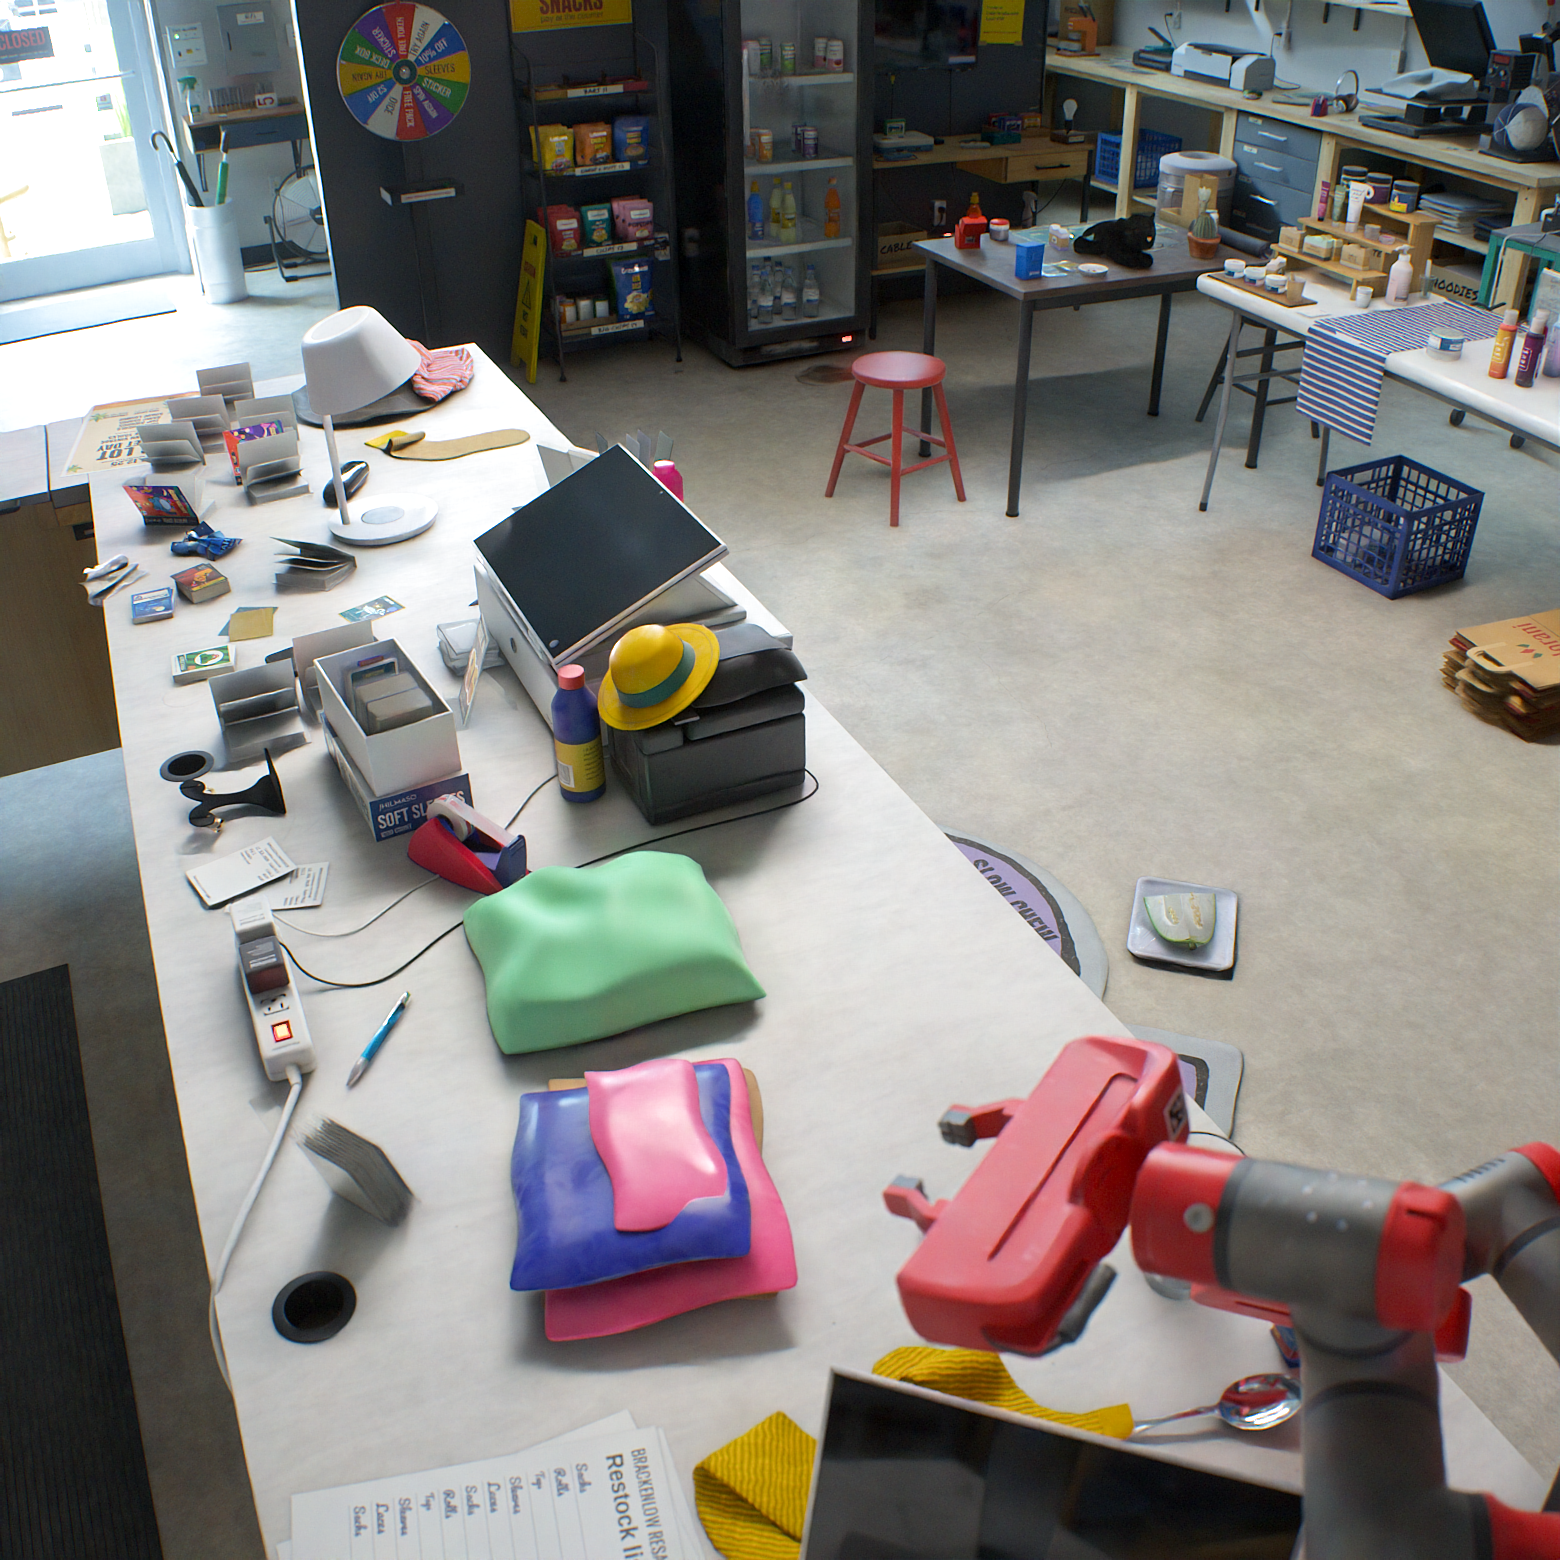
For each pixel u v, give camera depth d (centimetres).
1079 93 863.7
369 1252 121.3
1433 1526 55.0
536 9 518.7
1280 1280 60.5
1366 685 368.5
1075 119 874.9
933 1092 135.9
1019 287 412.7
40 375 607.9
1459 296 584.1
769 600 410.9
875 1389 87.8
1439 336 359.2
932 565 427.6
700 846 168.1
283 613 218.3
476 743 187.0
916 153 581.8
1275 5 698.9
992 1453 86.2
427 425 282.9
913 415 530.7
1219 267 433.4
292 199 705.7
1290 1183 61.7
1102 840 316.1
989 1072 137.8
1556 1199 85.3
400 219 542.7
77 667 320.4
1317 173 626.0
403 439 270.1
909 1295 65.3
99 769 346.8
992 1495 86.8
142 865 166.8
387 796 167.4
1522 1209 84.6
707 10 504.9
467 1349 113.4
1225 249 452.0
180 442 261.8
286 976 143.6
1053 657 382.0
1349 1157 240.4
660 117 536.2
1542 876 301.8
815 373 571.1
